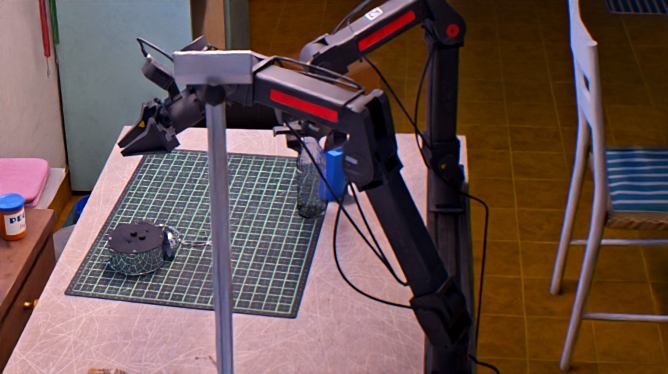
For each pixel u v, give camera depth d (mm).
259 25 5362
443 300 1760
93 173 4075
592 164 2993
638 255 3360
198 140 2755
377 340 1997
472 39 4952
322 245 2291
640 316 2824
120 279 2271
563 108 4281
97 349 2083
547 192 3765
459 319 1819
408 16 2098
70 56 3920
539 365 2991
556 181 3819
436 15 2082
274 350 2014
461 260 2105
